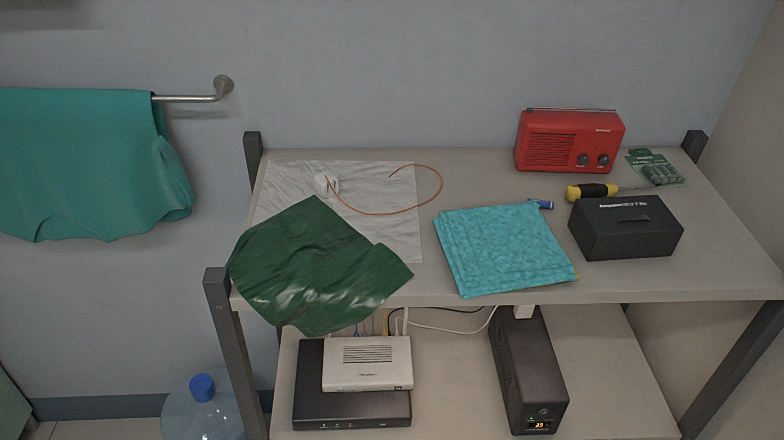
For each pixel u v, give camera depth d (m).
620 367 1.332
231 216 1.270
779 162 1.000
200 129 1.115
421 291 0.856
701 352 1.234
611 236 0.882
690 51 1.062
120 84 1.043
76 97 0.977
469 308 1.455
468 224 0.939
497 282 0.848
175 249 1.329
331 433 1.182
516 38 1.025
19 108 0.975
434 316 1.431
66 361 1.593
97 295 1.419
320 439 1.171
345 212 0.992
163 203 1.154
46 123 0.992
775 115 1.009
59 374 1.632
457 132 1.153
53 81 1.032
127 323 1.498
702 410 1.134
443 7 0.979
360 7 0.972
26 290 1.393
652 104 1.135
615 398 1.268
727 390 1.083
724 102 1.141
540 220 0.948
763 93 1.038
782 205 0.994
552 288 0.870
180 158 1.159
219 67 1.031
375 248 0.888
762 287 0.886
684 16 1.016
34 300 1.419
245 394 1.002
